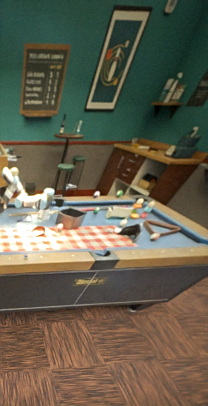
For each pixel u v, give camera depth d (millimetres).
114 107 2785
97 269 1078
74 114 2822
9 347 1521
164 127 2720
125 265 1045
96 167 3491
